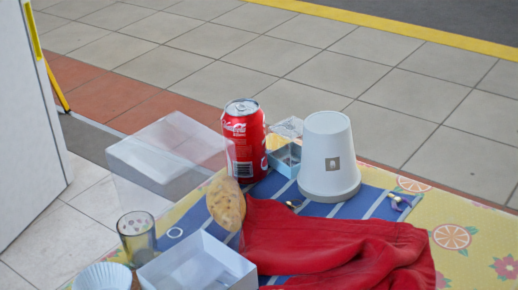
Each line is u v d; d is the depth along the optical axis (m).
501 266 0.730
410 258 0.708
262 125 0.864
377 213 0.835
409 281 0.690
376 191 0.875
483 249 0.759
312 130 0.813
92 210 2.105
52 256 1.912
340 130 0.806
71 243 1.962
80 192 2.199
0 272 1.857
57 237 1.991
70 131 2.579
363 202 0.857
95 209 2.109
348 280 0.695
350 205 0.854
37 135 2.012
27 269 1.865
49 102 2.046
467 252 0.757
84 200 2.157
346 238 0.780
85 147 2.461
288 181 0.911
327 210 0.848
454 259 0.748
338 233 0.790
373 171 0.920
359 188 0.866
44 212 2.110
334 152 0.814
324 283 0.713
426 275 0.725
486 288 0.702
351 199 0.865
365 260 0.730
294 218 0.818
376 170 0.922
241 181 0.897
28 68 1.920
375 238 0.709
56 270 1.856
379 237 0.773
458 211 0.826
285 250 0.774
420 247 0.747
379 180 0.900
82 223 2.047
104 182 2.244
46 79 2.013
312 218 0.816
